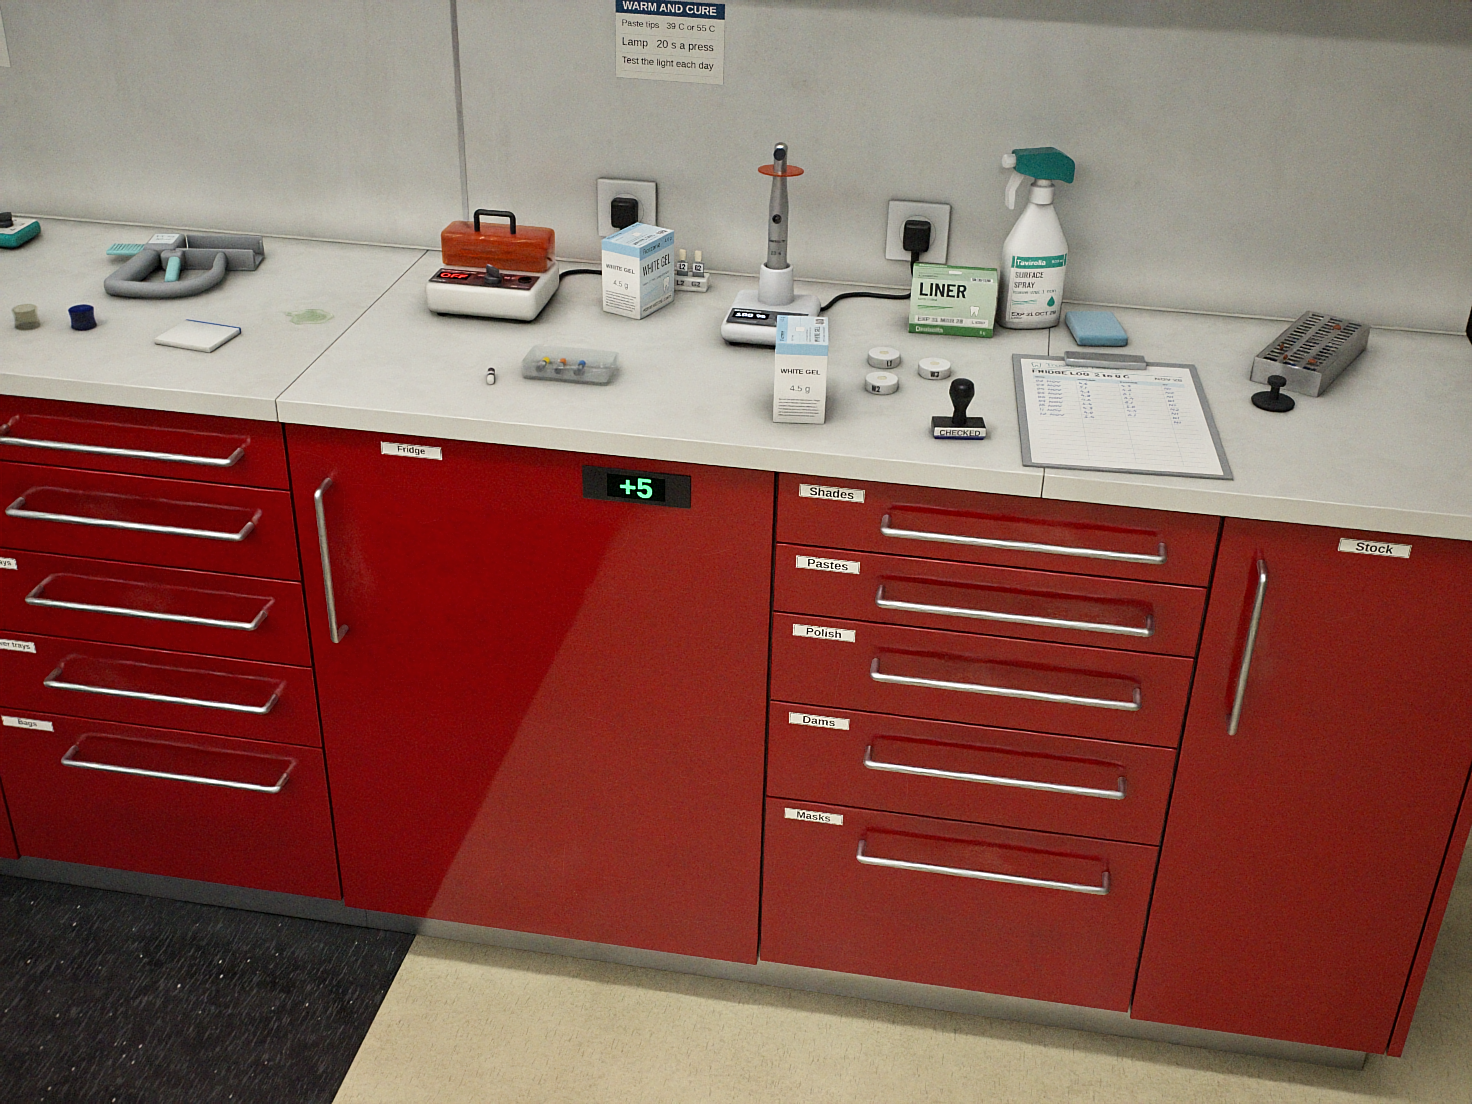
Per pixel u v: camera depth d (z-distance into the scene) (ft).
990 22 6.993
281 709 7.233
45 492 6.888
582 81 7.425
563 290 7.514
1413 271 7.185
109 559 7.018
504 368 6.733
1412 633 6.099
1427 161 6.954
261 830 7.605
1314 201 7.115
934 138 7.271
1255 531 6.012
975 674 6.518
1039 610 6.328
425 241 7.938
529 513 6.520
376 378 6.619
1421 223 7.081
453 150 7.690
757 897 7.274
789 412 6.314
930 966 7.292
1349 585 6.050
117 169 8.041
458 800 7.307
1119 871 6.859
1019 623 6.371
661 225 7.689
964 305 7.067
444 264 7.326
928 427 6.332
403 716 7.131
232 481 6.695
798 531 6.346
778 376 6.243
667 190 7.602
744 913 7.333
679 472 6.313
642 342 7.002
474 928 7.988
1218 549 6.084
